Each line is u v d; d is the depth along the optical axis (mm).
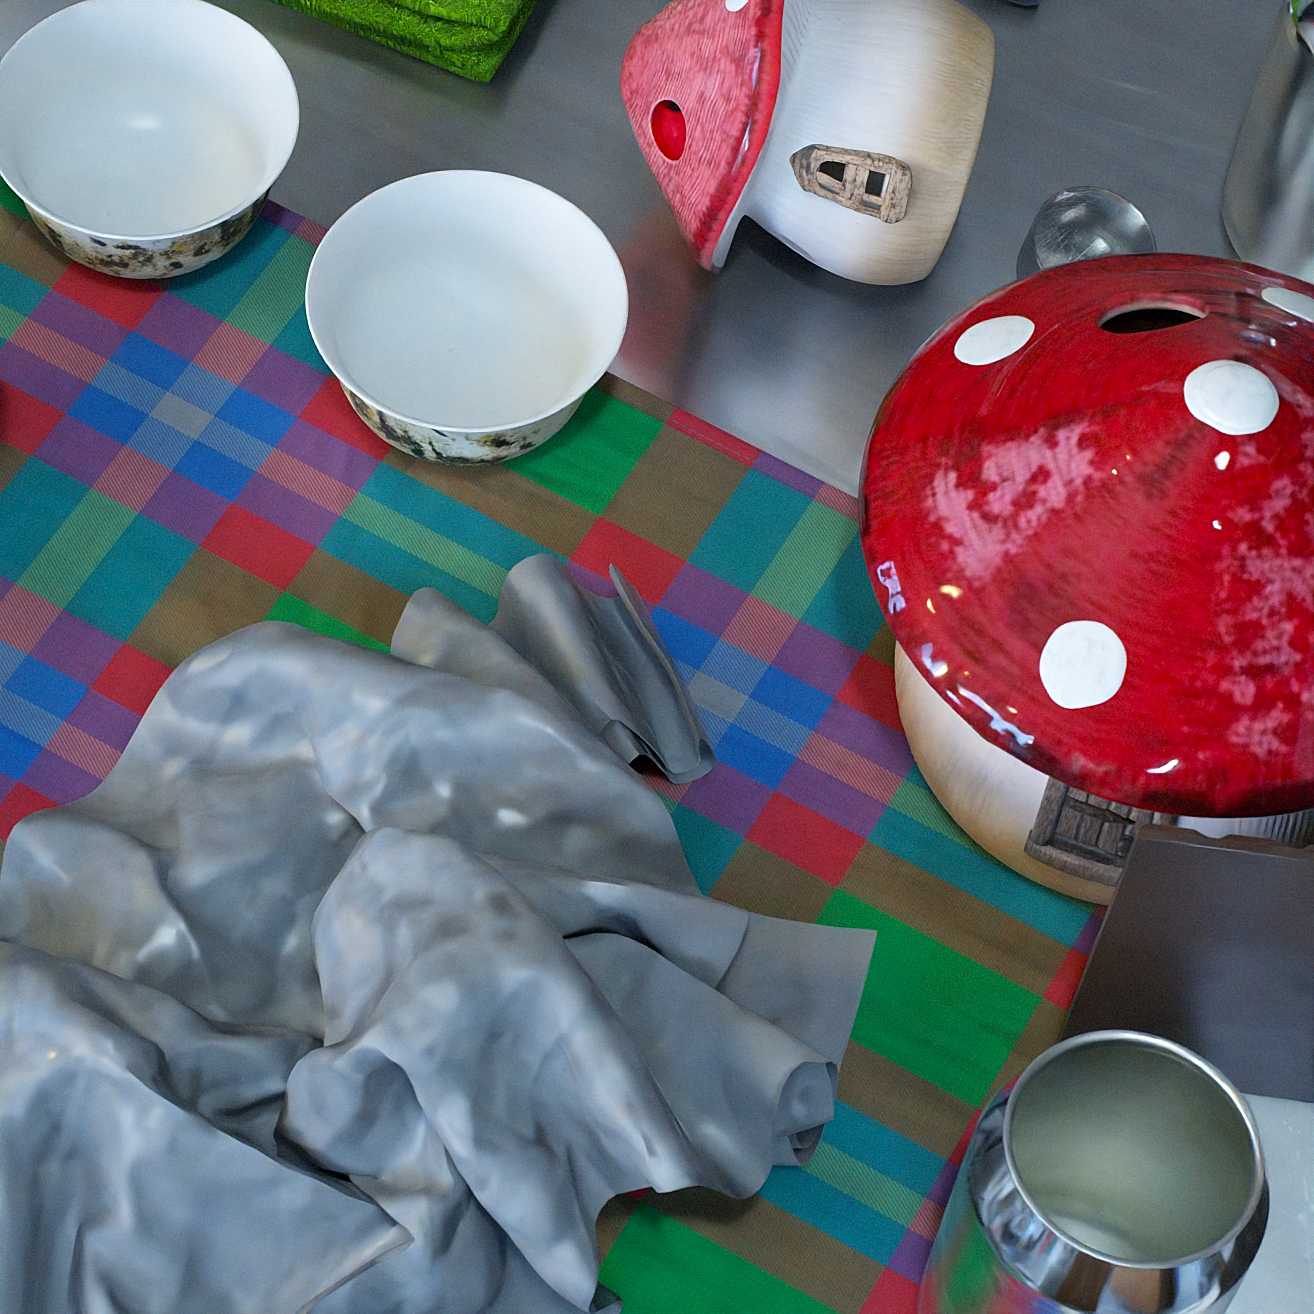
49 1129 886
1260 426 868
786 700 1003
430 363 1044
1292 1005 907
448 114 1099
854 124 1009
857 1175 935
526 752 939
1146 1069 857
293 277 1066
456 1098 852
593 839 948
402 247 1037
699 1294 917
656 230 1081
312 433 1039
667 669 975
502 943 858
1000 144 1103
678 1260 921
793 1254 923
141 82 1073
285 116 1040
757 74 997
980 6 1129
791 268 1077
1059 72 1117
